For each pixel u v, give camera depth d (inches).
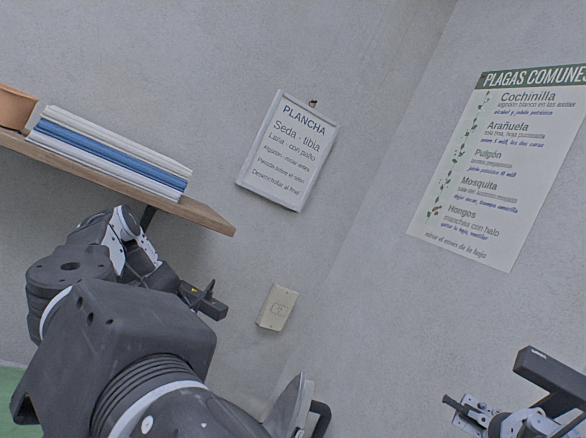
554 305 28.34
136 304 16.49
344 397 40.86
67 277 19.88
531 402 27.32
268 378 49.95
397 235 43.05
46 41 34.39
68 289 18.97
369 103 47.30
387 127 48.90
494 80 39.87
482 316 32.31
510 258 32.10
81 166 28.89
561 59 34.78
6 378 32.00
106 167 29.93
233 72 40.79
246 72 41.27
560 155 31.79
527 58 37.69
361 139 47.90
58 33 34.60
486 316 32.04
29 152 27.51
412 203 42.96
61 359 15.67
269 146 43.17
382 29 45.97
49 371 16.01
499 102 38.43
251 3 40.05
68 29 34.81
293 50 42.62
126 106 37.78
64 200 37.45
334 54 44.43
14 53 33.73
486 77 40.84
